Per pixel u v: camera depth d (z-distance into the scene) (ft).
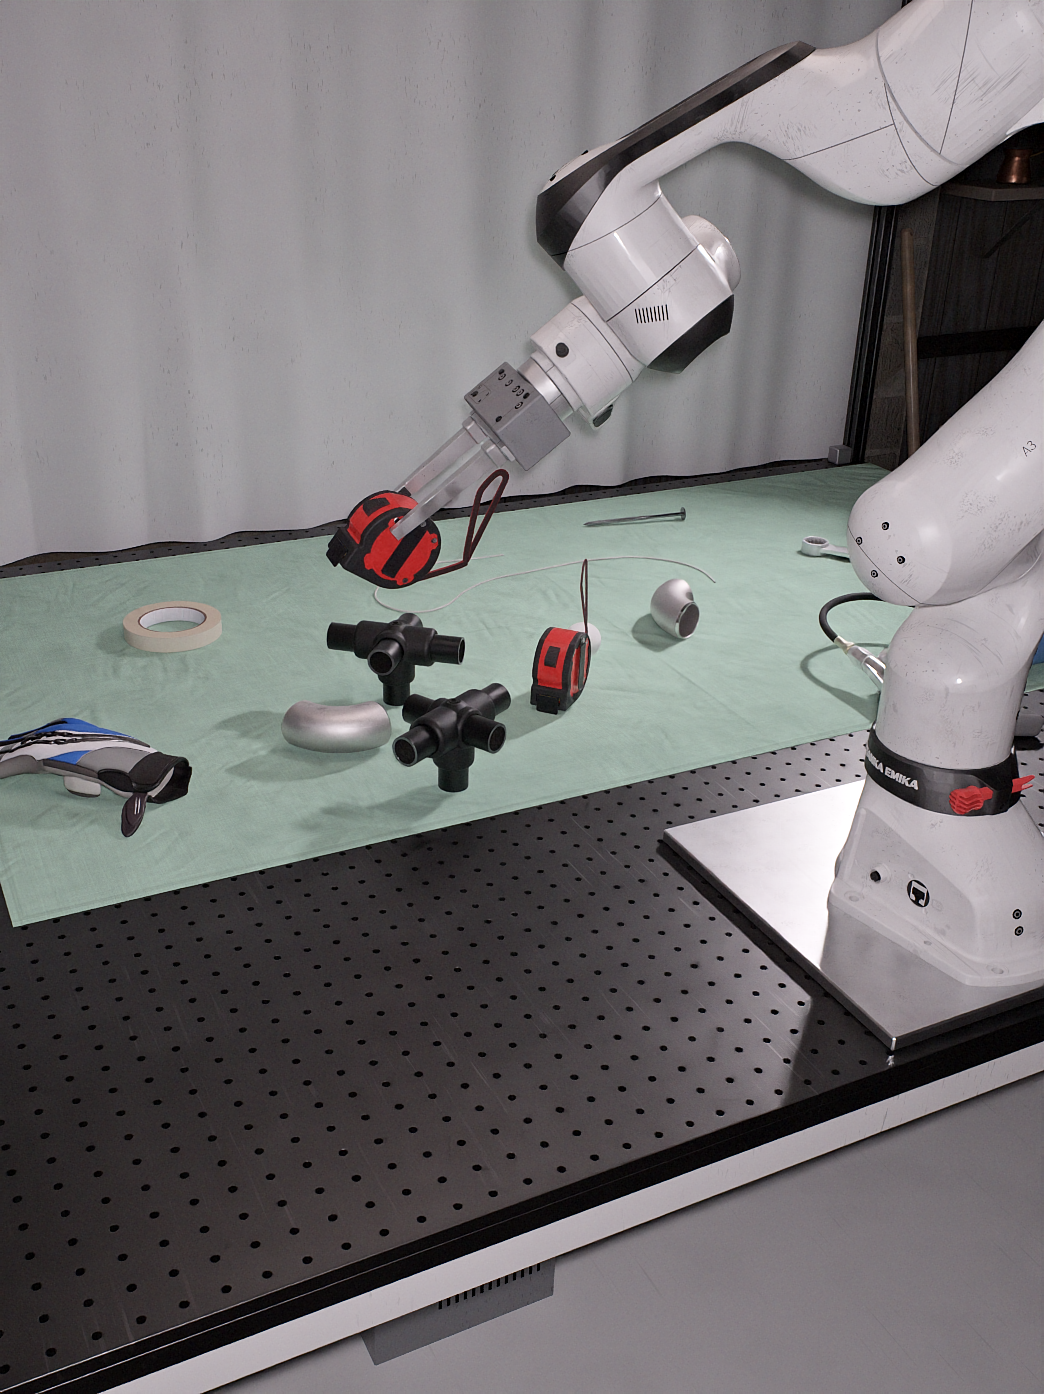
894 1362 5.012
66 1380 2.578
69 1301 2.693
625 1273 5.332
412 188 6.381
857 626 5.806
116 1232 2.846
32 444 6.133
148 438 6.302
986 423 3.225
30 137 5.596
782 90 3.122
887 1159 5.903
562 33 6.377
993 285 9.496
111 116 5.691
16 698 5.011
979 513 3.215
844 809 4.367
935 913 3.700
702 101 3.245
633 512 7.084
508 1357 4.987
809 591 6.153
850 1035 3.455
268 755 4.674
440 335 6.695
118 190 5.817
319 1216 2.895
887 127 2.993
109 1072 3.270
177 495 6.440
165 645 5.381
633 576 6.266
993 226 9.283
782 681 5.302
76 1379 2.592
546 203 3.554
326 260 6.320
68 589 5.958
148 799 4.322
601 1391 4.874
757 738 4.873
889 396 9.170
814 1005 3.557
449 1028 3.440
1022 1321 5.186
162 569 6.199
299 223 6.159
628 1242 5.467
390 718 4.942
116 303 5.984
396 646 4.860
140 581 6.062
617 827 4.317
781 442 7.955
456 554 6.466
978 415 3.252
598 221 3.505
